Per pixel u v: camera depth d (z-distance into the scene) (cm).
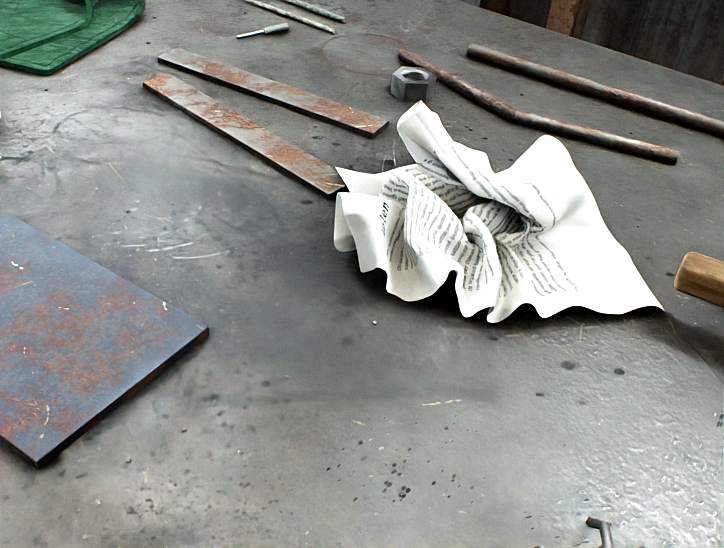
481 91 57.9
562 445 32.8
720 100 62.4
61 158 47.7
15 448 29.9
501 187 40.9
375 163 50.2
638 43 234.3
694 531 29.9
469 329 38.1
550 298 39.8
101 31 62.5
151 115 52.9
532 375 36.0
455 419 33.5
